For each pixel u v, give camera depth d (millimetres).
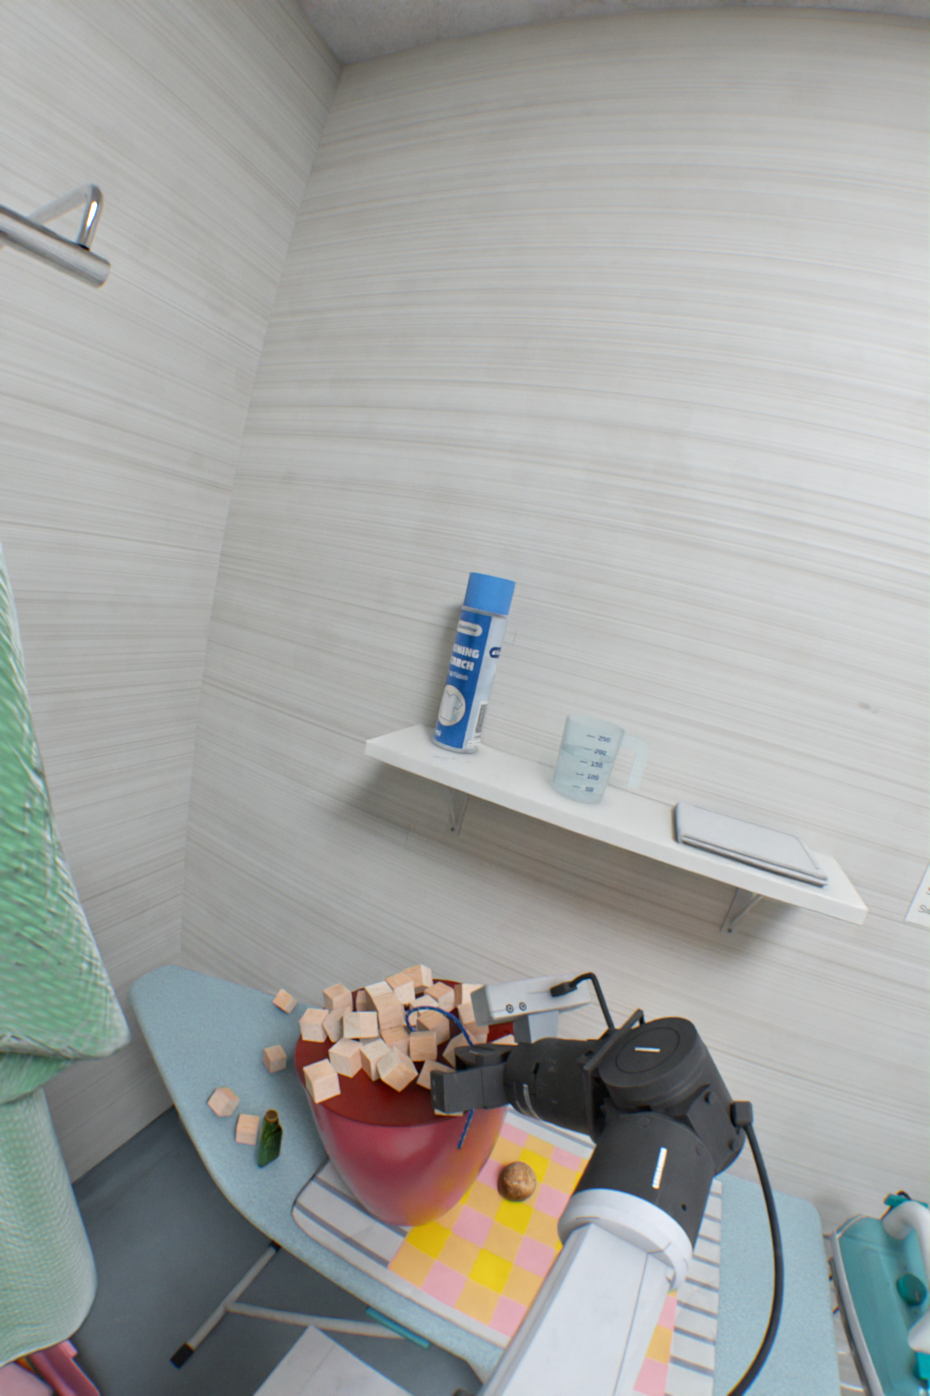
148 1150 1151
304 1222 476
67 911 162
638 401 661
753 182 555
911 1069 556
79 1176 947
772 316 575
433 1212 470
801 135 515
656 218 617
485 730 791
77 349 624
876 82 453
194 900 1102
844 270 527
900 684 557
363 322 821
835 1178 598
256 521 942
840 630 584
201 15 534
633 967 722
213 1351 741
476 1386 764
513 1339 136
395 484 820
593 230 655
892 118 457
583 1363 121
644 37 573
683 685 671
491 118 693
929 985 549
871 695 573
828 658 593
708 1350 368
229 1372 709
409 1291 422
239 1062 676
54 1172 238
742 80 531
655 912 705
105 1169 1019
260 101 691
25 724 154
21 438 600
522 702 764
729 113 549
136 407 737
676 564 662
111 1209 974
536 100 659
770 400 591
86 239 283
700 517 644
